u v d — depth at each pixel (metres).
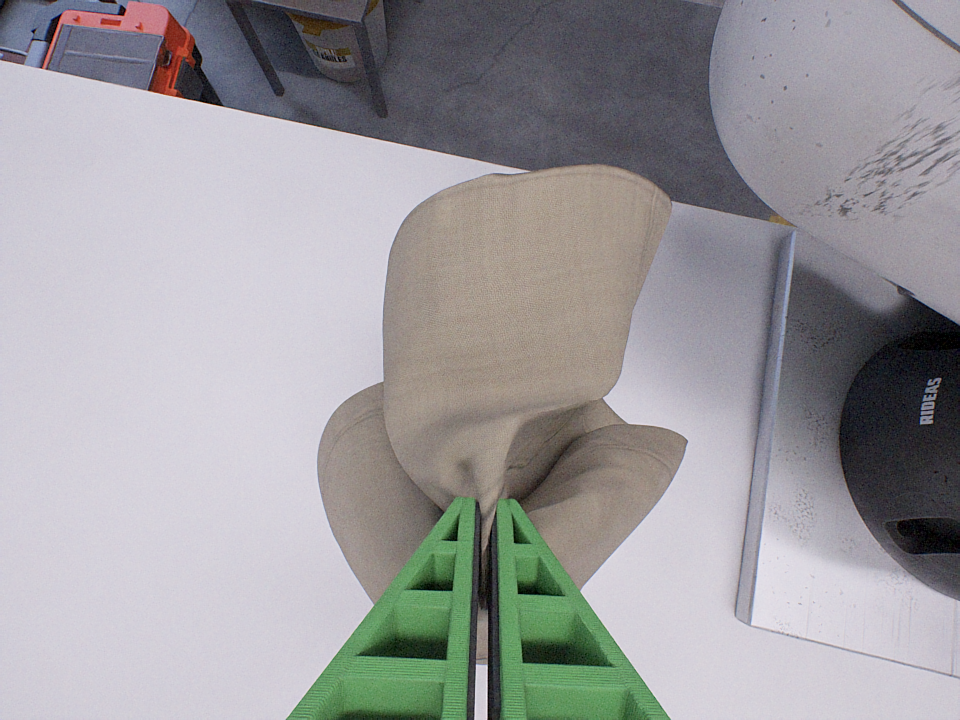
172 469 0.312
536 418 0.123
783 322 0.314
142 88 1.096
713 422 0.317
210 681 0.288
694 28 1.417
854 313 0.314
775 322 0.323
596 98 1.372
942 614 0.279
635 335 0.329
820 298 0.316
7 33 1.418
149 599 0.297
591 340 0.137
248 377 0.324
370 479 0.168
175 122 0.361
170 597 0.297
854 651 0.276
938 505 0.249
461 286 0.135
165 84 1.096
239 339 0.329
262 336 0.329
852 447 0.288
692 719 0.284
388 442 0.185
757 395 0.321
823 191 0.138
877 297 0.317
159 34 1.076
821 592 0.282
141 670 0.289
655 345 0.327
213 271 0.338
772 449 0.298
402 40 1.411
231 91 1.379
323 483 0.205
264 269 0.338
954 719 0.284
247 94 1.377
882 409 0.278
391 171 0.353
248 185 0.351
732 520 0.305
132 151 0.356
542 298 0.135
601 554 0.158
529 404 0.133
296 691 0.287
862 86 0.114
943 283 0.137
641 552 0.302
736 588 0.298
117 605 0.296
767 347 0.327
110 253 0.341
